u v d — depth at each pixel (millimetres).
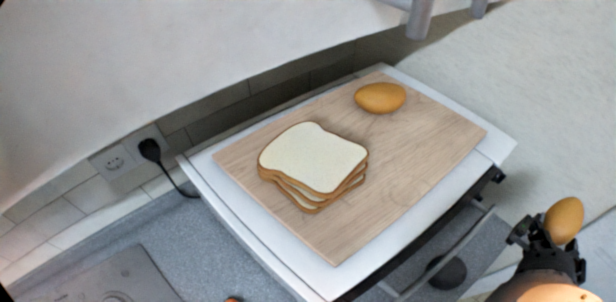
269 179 404
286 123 490
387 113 503
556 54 367
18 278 423
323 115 504
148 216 643
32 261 448
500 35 432
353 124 491
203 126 603
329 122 493
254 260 610
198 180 429
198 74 139
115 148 470
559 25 330
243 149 453
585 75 342
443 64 572
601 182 399
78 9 75
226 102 599
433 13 231
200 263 596
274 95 678
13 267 400
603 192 401
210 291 552
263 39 149
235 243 636
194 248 621
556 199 513
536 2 336
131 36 101
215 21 123
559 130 440
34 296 441
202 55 132
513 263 721
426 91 580
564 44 344
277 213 382
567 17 309
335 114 506
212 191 418
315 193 364
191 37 121
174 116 534
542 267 212
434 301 539
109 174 495
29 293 441
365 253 360
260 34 145
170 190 658
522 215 617
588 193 435
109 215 572
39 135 95
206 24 121
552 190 513
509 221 663
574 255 256
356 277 337
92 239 550
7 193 92
